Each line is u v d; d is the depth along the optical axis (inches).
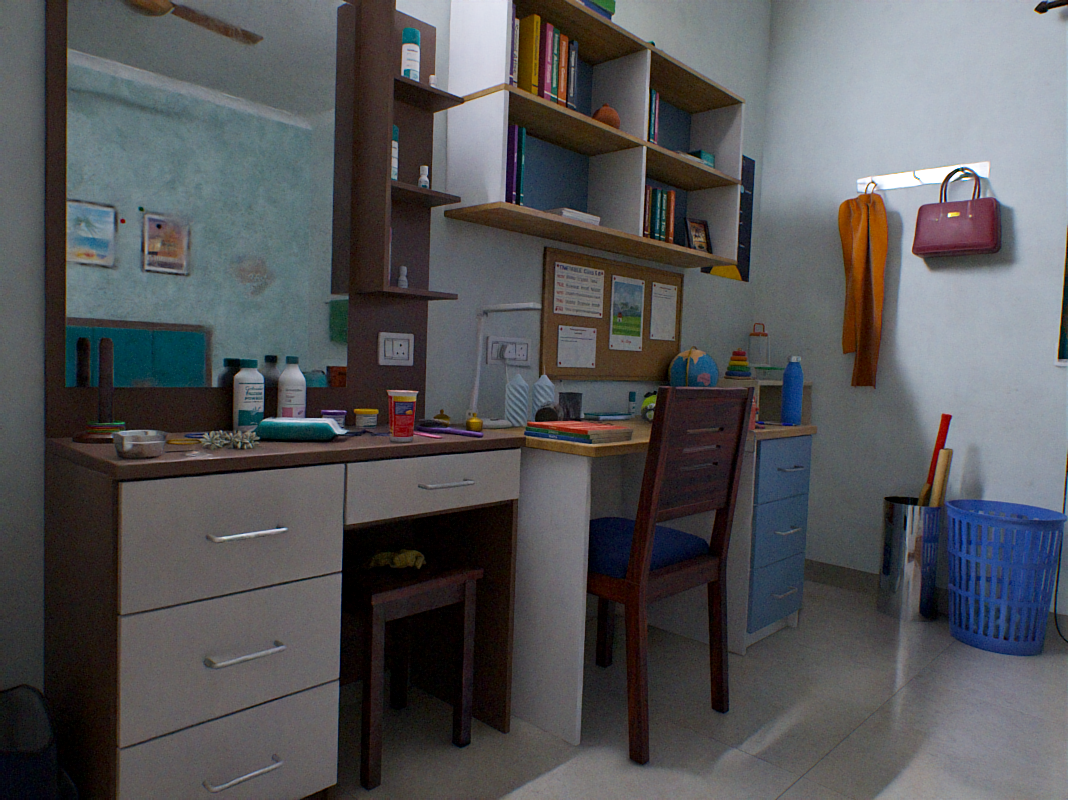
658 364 116.63
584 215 88.33
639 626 68.95
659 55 96.79
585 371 103.77
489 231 89.63
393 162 75.32
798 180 132.99
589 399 105.49
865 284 123.23
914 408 120.19
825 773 69.11
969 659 98.34
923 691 87.84
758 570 96.64
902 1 120.64
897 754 73.07
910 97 120.00
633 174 96.59
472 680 71.49
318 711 57.58
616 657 94.45
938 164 117.30
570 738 72.67
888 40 122.20
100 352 56.31
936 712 82.50
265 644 54.02
